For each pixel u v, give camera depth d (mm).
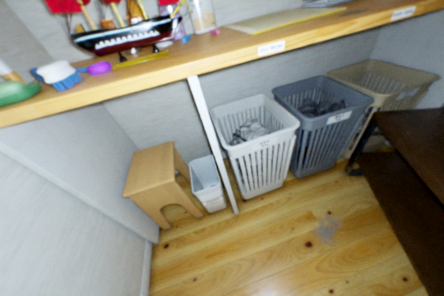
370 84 1146
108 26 395
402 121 692
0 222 372
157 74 367
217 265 804
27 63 553
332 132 823
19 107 335
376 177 827
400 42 917
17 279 369
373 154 930
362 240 781
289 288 701
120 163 813
